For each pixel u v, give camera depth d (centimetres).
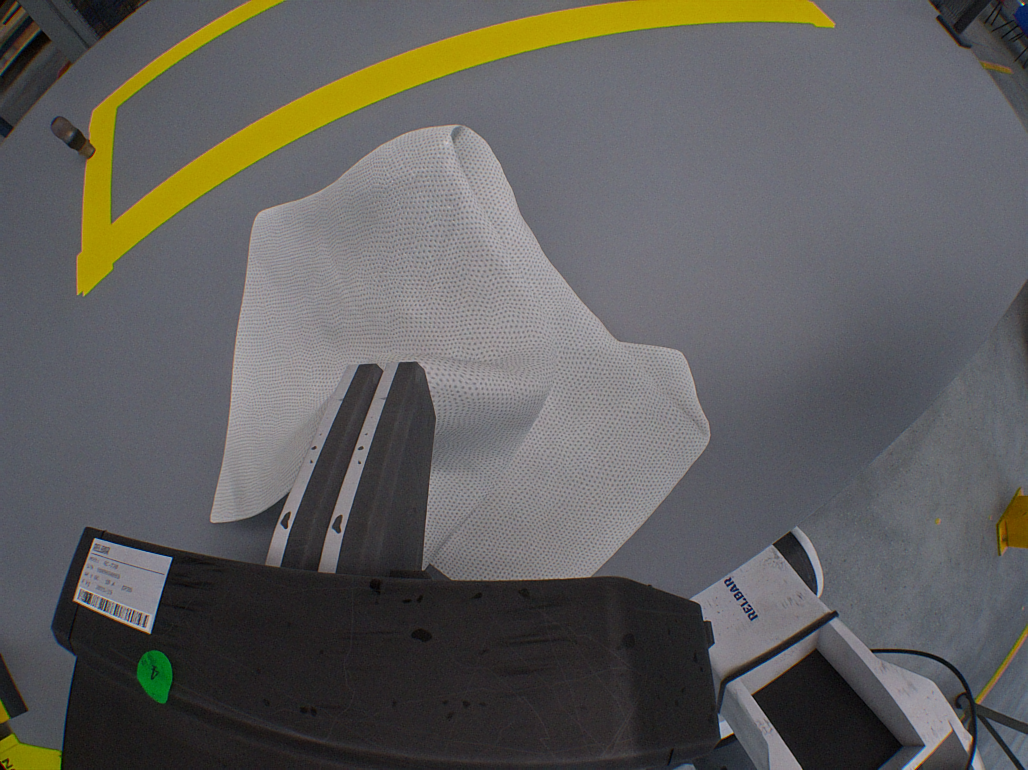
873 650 28.2
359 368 10.7
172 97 22.8
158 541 18.9
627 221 22.0
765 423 20.8
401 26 23.6
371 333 18.3
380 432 8.8
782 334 21.5
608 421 19.3
